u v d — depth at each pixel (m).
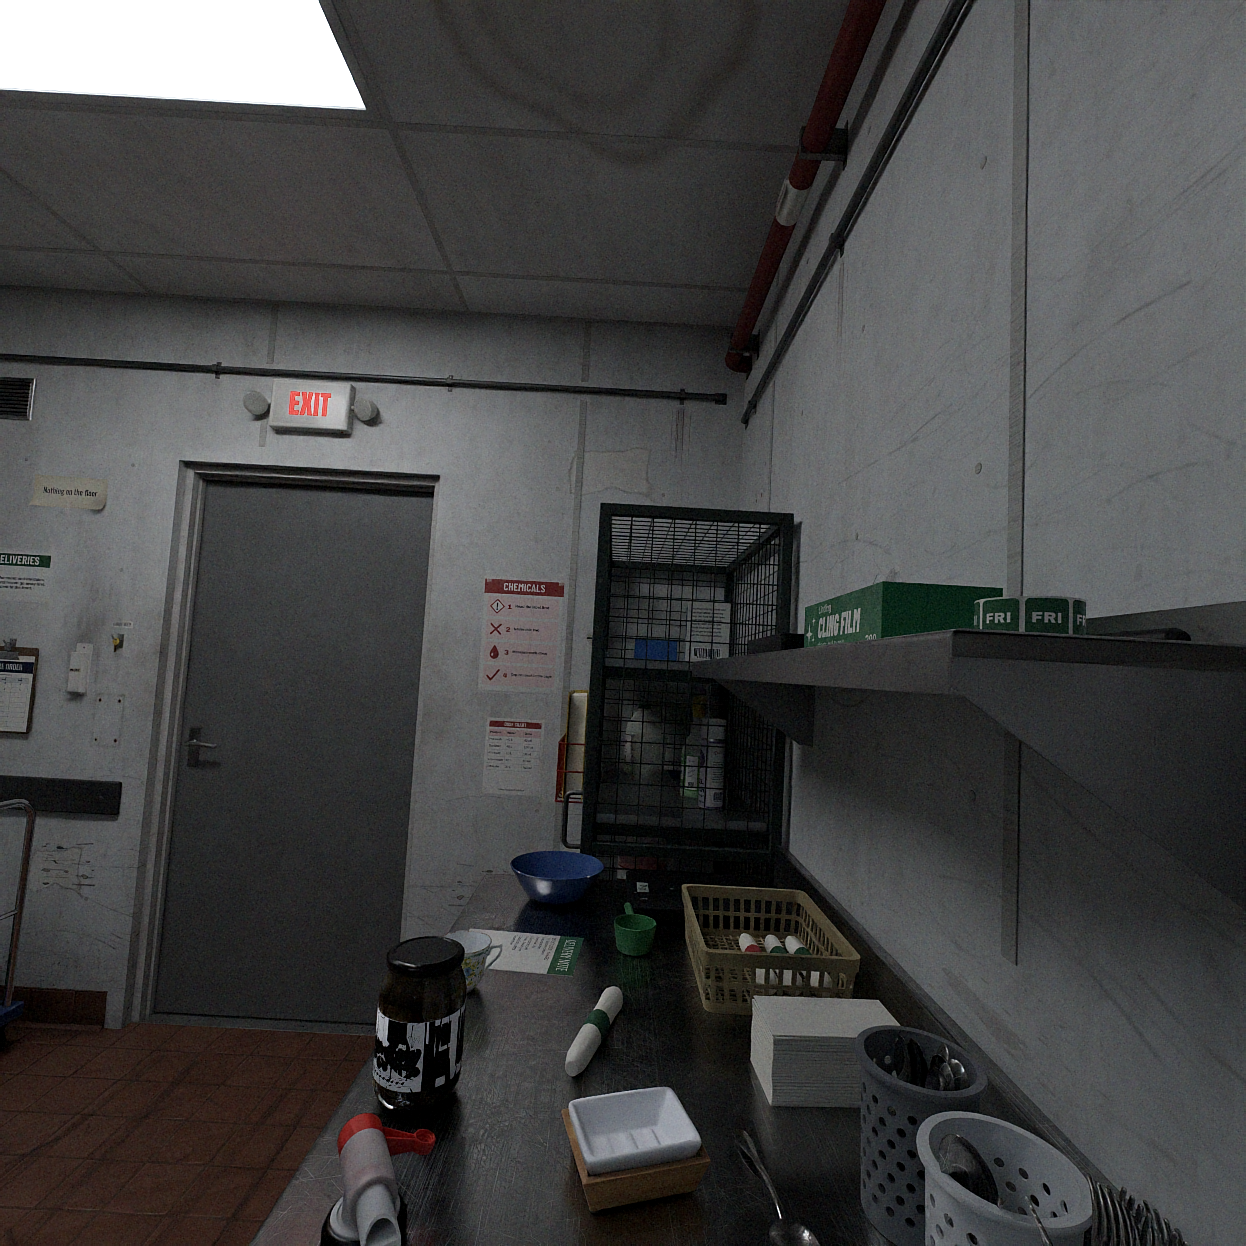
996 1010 0.708
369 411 2.420
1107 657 0.502
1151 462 0.540
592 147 1.676
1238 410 0.465
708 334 2.514
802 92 1.484
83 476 2.455
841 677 0.507
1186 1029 0.479
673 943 1.170
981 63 0.852
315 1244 0.532
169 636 2.463
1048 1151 0.491
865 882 1.083
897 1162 0.585
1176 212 0.529
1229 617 0.460
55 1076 2.052
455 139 1.674
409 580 2.548
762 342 2.200
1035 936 0.652
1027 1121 0.587
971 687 0.403
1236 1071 0.440
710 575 2.450
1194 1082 0.470
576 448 2.479
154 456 2.463
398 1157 0.630
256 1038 2.312
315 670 2.521
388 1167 0.525
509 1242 0.544
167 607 2.443
